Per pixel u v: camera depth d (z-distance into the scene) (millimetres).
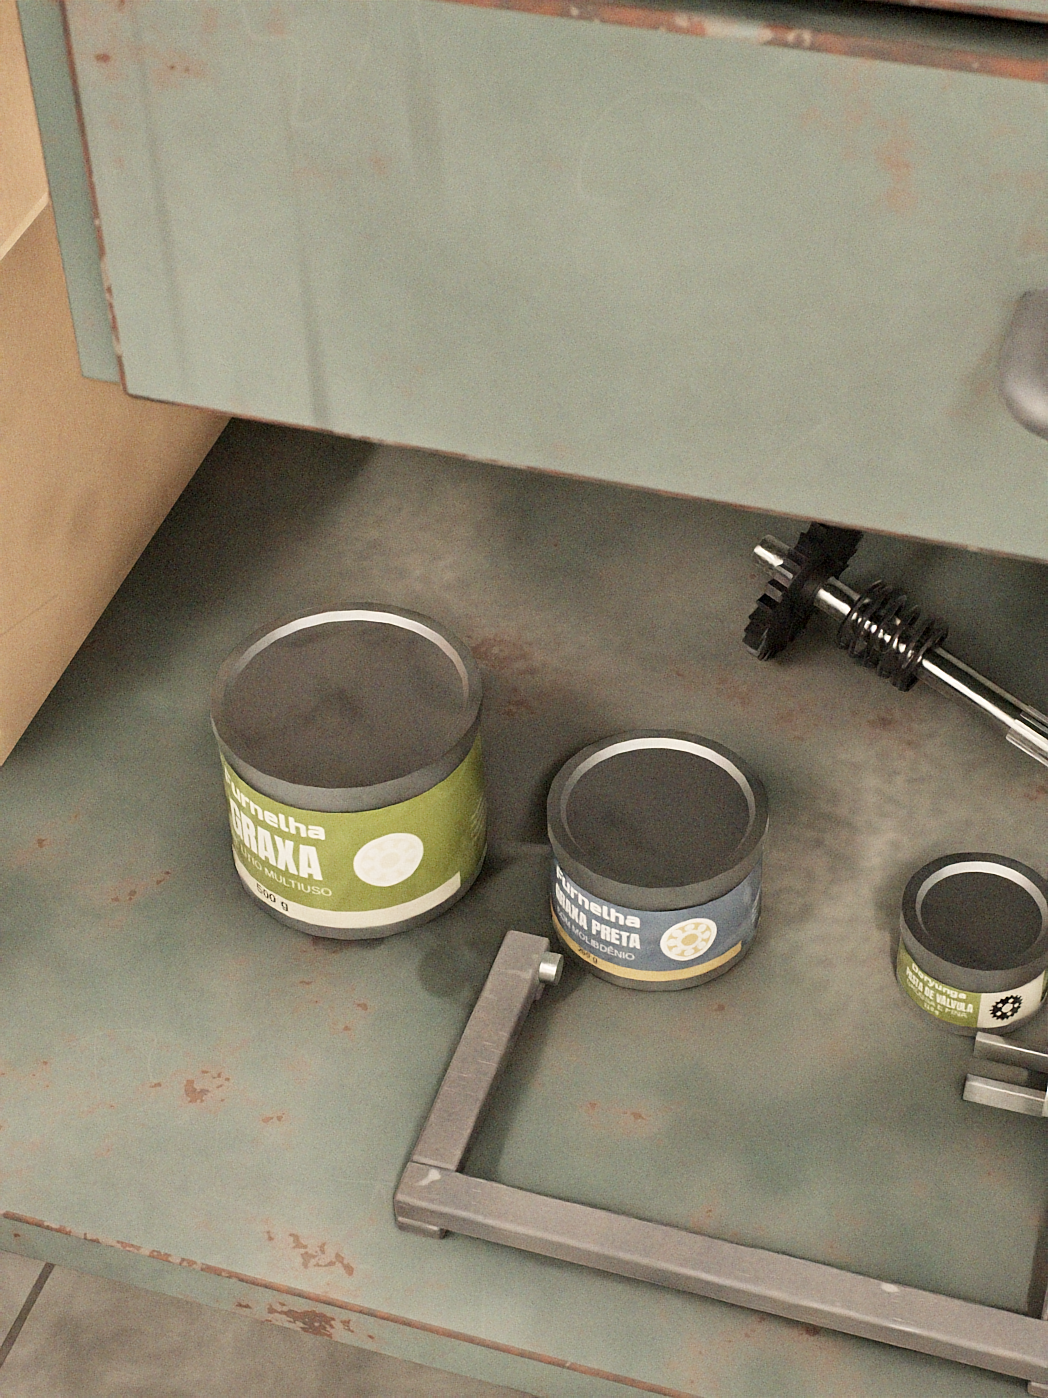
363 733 932
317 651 965
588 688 1066
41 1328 1042
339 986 950
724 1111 904
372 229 534
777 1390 822
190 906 982
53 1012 945
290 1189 884
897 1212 871
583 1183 883
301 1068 922
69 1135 903
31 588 1035
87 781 1033
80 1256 882
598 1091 912
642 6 483
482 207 522
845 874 986
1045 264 490
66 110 549
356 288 546
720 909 921
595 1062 921
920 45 470
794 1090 910
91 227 569
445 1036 932
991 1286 848
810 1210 872
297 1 502
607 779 947
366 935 964
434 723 935
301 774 917
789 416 533
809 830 1003
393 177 524
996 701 1018
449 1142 872
